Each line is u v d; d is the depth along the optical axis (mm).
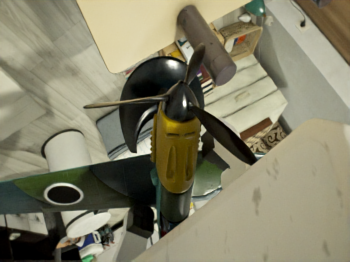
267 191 78
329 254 55
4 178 1842
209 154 131
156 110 222
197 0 504
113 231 4231
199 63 129
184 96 107
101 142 2178
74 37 1291
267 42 2033
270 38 1950
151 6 459
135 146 247
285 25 1687
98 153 2288
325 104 1662
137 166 154
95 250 3116
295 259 62
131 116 214
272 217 73
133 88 198
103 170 151
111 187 161
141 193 173
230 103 2012
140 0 438
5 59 1176
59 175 147
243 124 1929
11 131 584
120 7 428
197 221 101
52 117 1641
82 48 1368
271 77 2307
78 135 1856
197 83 206
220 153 120
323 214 60
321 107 1729
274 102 2042
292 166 74
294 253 63
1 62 1175
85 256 3102
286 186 73
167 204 142
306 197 66
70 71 1442
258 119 1965
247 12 1867
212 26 1585
